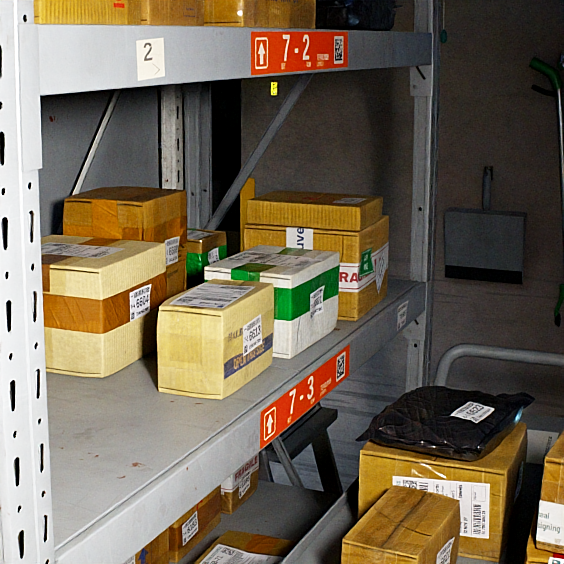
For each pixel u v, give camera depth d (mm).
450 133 3202
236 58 1130
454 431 1316
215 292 1373
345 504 1501
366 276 1674
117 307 1397
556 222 3094
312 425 2406
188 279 1774
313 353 1490
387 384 3441
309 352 1495
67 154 1838
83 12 917
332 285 1587
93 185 1920
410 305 1836
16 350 820
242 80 3500
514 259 3136
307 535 1369
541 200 3105
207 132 2146
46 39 822
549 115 3050
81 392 1335
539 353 1880
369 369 3462
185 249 1716
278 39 1226
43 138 1771
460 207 3227
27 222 820
